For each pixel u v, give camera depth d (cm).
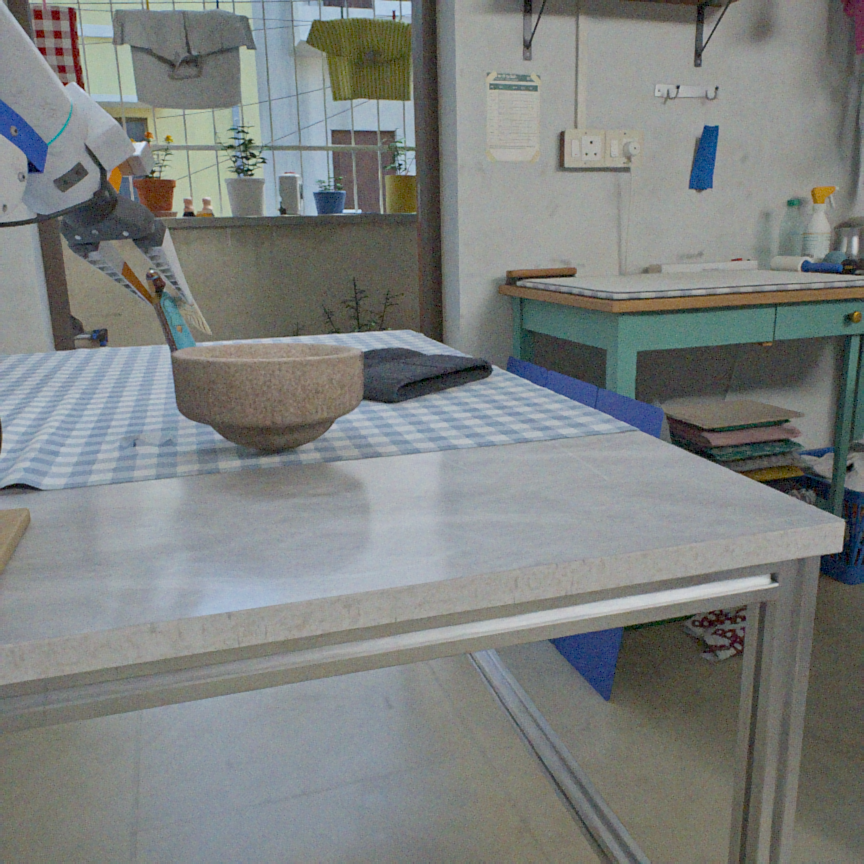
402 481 73.0
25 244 178.2
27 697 48.3
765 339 176.0
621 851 94.6
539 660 178.6
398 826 130.0
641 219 223.3
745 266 226.2
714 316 170.6
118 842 128.1
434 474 74.8
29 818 133.9
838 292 175.1
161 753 149.9
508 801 135.1
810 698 161.9
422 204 221.4
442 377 117.2
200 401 74.5
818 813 130.5
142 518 65.1
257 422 73.4
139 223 84.2
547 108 208.0
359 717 159.4
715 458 197.5
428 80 210.8
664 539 58.1
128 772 144.8
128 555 57.7
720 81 221.3
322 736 153.7
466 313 213.7
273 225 359.5
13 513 63.3
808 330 178.7
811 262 213.5
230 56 321.6
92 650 46.9
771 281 177.6
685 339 169.6
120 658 47.5
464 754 147.4
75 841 128.6
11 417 102.1
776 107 228.5
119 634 47.1
